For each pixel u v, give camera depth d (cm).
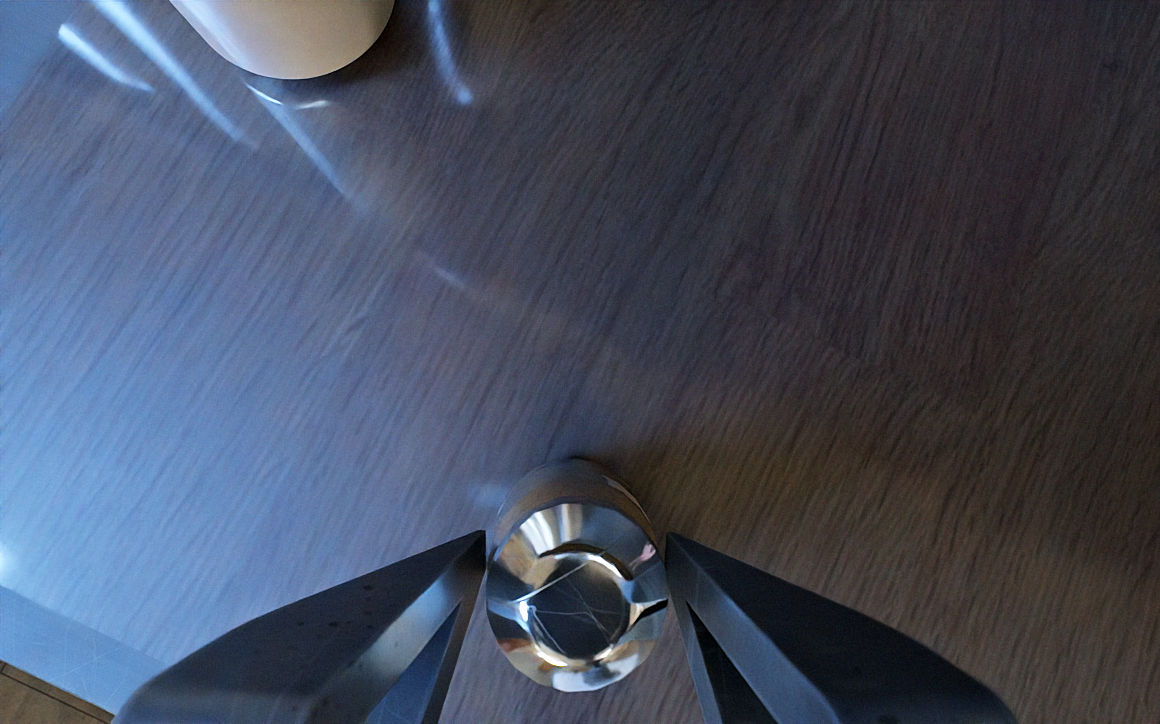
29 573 18.0
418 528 18.7
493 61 20.8
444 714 18.1
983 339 20.4
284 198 19.8
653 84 21.0
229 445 18.7
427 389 19.3
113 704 17.9
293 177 19.9
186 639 18.0
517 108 20.6
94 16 20.3
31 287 19.0
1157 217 21.3
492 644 18.4
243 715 6.3
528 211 20.2
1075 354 20.5
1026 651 19.2
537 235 20.1
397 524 18.7
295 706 6.4
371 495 18.8
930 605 19.2
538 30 21.0
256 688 6.6
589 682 11.3
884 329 20.3
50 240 19.3
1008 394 20.2
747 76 21.2
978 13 22.0
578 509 11.8
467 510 18.9
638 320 19.9
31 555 18.1
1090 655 19.3
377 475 18.9
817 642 8.1
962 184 21.1
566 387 19.5
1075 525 19.8
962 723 6.4
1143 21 22.3
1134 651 19.4
